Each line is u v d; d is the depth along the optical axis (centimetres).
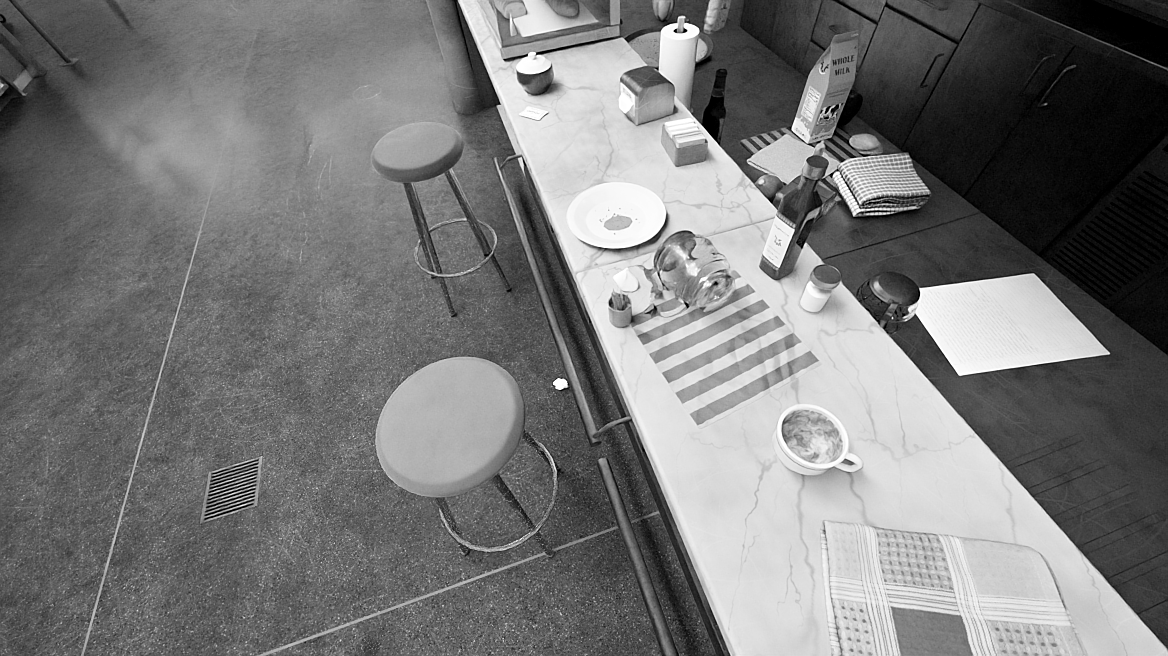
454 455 96.2
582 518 160.3
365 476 173.7
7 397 204.5
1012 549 50.7
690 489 58.5
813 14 273.2
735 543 54.5
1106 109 161.5
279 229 262.3
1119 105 158.0
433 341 209.2
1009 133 192.6
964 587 49.4
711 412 64.4
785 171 122.0
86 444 188.4
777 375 67.3
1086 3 172.7
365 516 165.0
